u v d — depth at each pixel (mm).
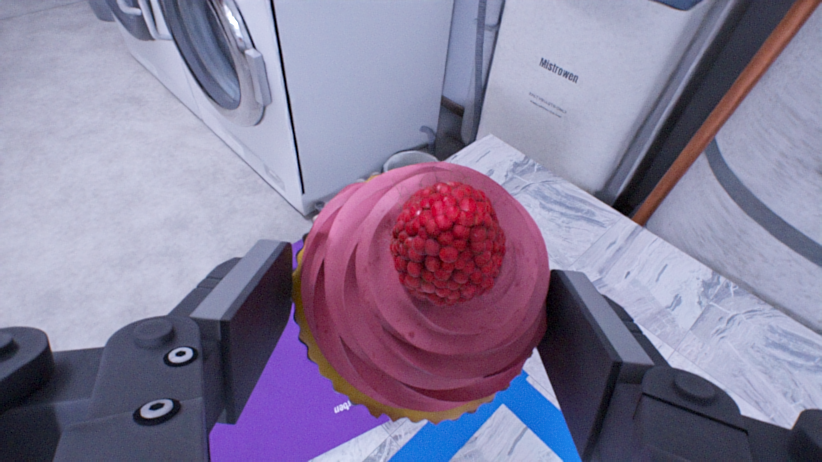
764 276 682
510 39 902
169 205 1522
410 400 100
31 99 1874
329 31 1129
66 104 1864
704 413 60
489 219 68
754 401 443
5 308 1240
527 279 80
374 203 98
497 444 404
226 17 1064
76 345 1180
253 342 85
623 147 890
